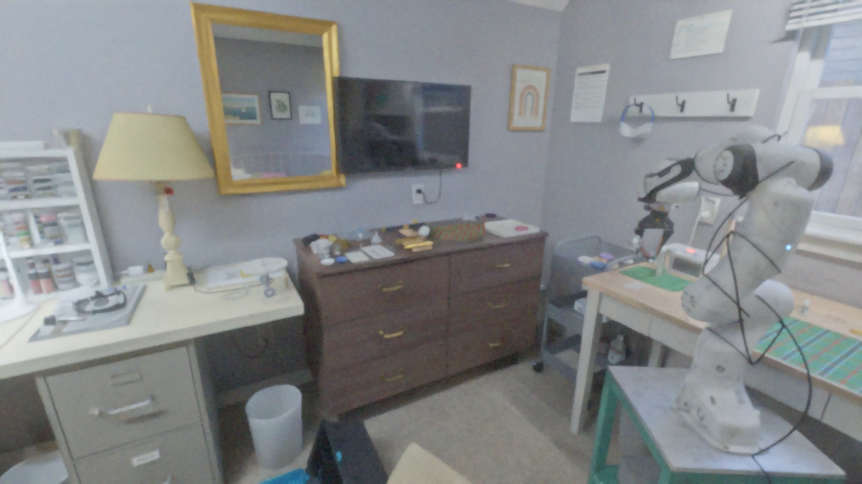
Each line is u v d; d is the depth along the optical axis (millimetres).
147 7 1381
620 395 1159
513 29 2133
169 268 1450
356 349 1631
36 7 1252
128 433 1220
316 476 1446
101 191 1456
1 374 1013
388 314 1662
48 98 1321
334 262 1537
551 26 2251
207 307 1327
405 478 528
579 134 2266
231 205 1684
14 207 1263
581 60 2188
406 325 1725
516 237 1904
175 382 1248
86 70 1348
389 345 1709
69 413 1128
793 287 1496
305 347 2004
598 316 1578
